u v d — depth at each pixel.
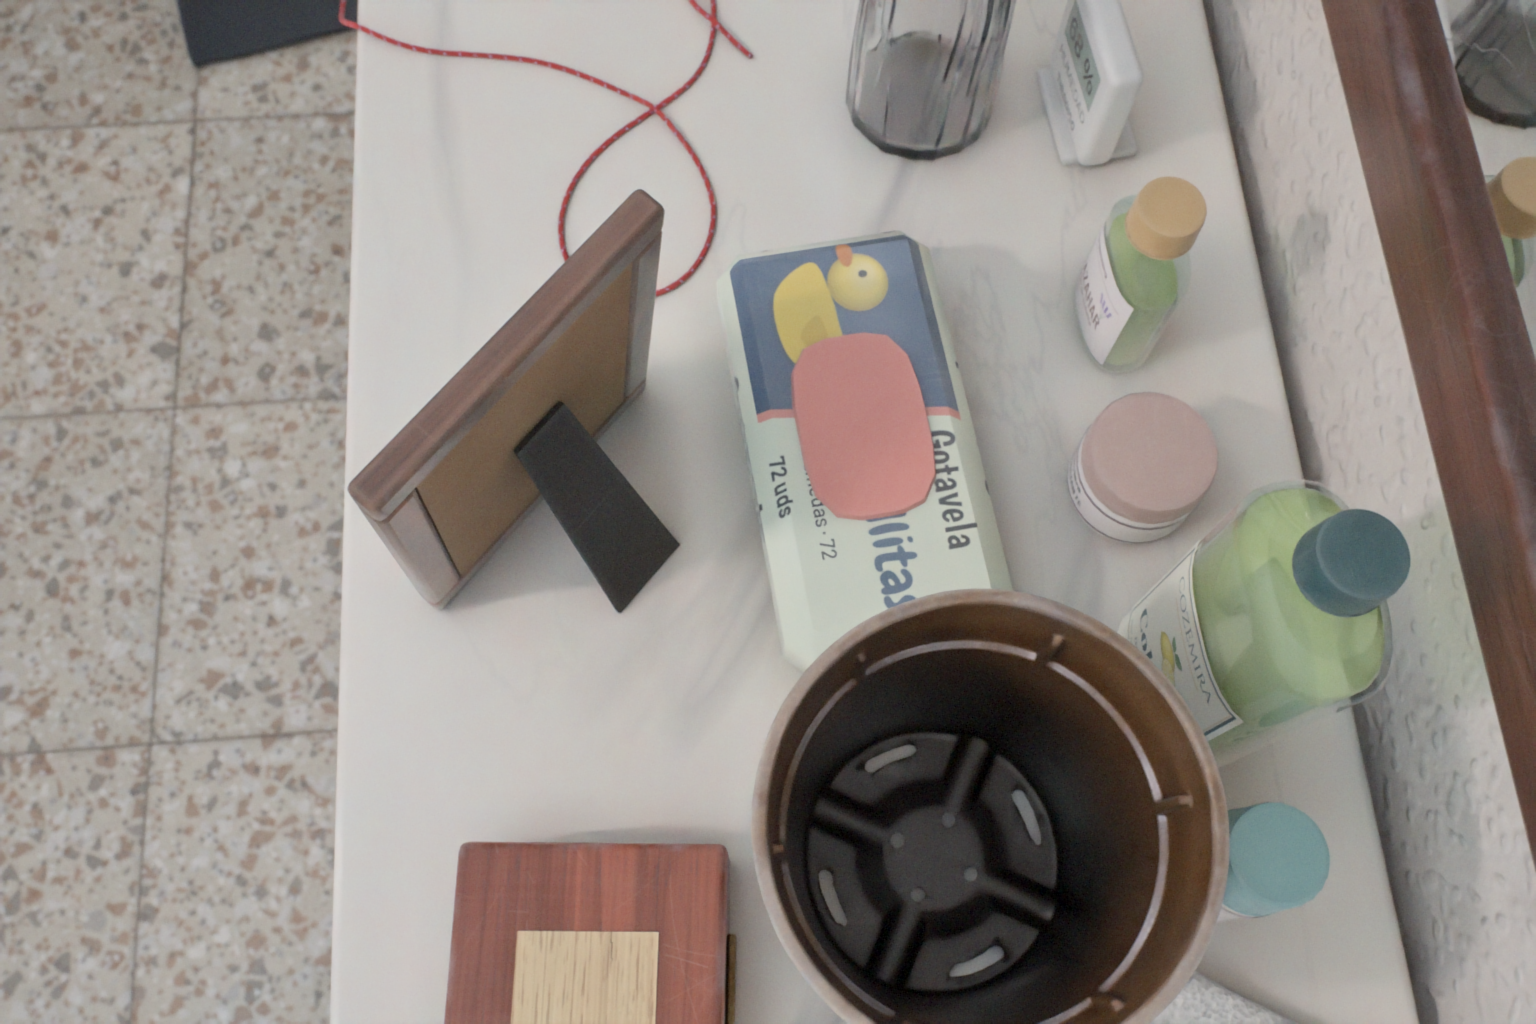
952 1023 0.493
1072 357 0.691
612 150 0.722
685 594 0.645
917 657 0.520
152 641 1.522
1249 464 0.675
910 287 0.639
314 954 1.421
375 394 0.673
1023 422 0.679
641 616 0.641
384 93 0.730
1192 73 0.749
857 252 0.644
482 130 0.724
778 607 0.600
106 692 1.502
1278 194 0.719
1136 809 0.519
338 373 1.633
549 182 0.715
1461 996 0.587
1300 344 0.704
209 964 1.414
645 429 0.671
